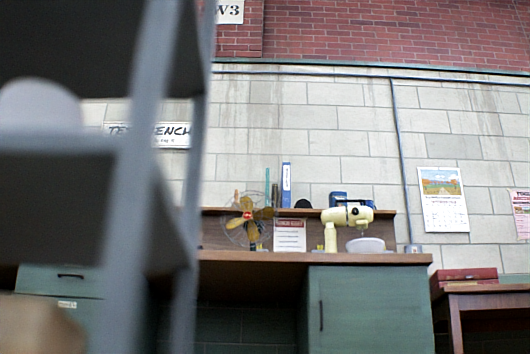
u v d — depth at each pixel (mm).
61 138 525
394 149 3329
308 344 2081
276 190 2945
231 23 3830
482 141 3365
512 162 3291
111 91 1048
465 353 2719
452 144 3351
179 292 860
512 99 3536
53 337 586
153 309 2671
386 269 2199
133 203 488
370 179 3225
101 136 526
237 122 3418
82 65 969
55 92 775
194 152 986
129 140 521
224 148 3325
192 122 1017
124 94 1057
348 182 3215
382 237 2813
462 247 3014
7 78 1002
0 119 694
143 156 512
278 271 2323
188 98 1069
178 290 862
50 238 768
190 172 966
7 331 543
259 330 2792
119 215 483
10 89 757
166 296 2821
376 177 3232
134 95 547
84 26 870
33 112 719
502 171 3257
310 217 2868
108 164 545
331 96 3521
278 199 3160
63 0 811
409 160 3290
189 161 977
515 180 3228
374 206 2944
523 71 3637
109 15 847
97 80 1014
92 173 565
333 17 4010
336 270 2198
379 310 2113
